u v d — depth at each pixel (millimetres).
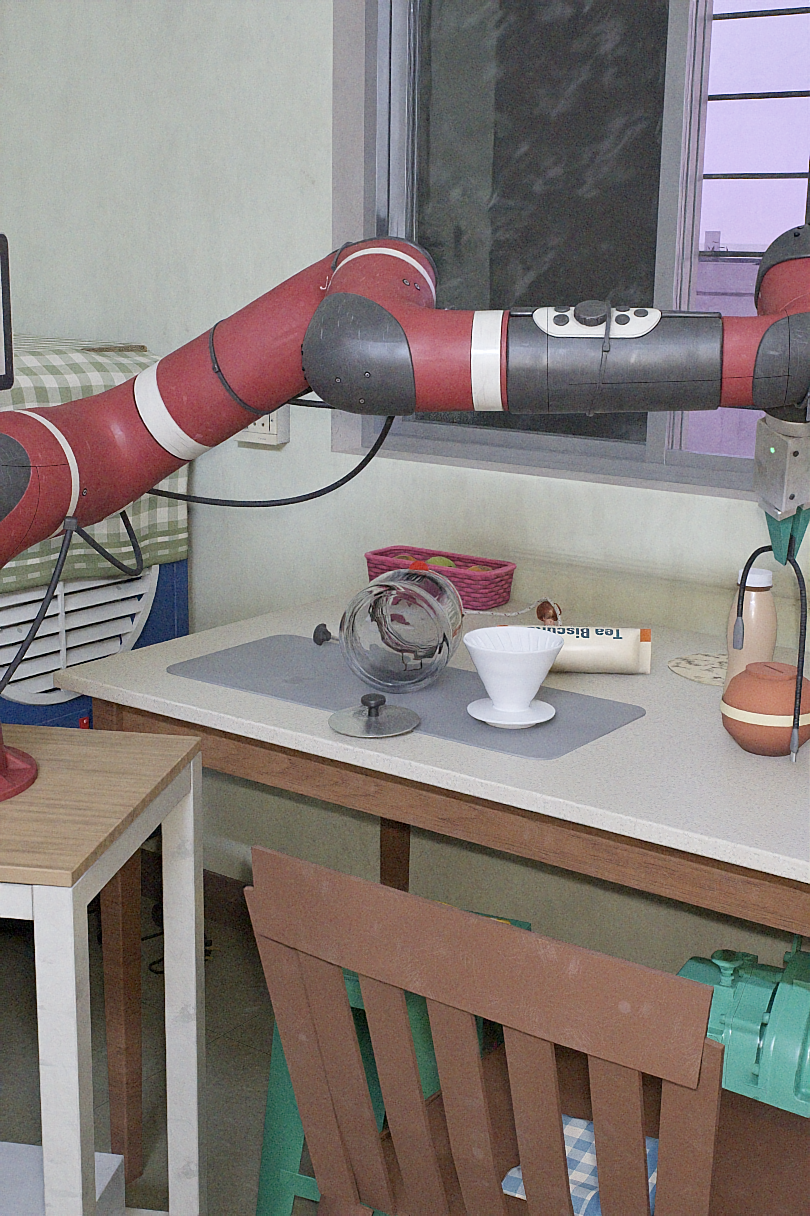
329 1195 1510
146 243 2899
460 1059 1296
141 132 2858
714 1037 1999
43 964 1449
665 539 2374
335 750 1810
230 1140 2356
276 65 2651
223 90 2728
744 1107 1660
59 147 2988
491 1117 1648
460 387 1369
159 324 2916
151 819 1650
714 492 2355
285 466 2795
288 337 1562
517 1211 1495
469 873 2710
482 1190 1362
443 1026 1290
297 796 2919
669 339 1335
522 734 1839
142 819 1620
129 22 2828
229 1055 2598
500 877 2672
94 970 2888
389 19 2639
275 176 2694
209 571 2952
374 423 2770
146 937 3013
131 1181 2251
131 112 2864
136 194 2892
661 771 1728
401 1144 1405
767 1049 1953
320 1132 1480
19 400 2528
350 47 2613
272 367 1577
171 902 1820
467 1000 1248
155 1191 2230
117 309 2973
